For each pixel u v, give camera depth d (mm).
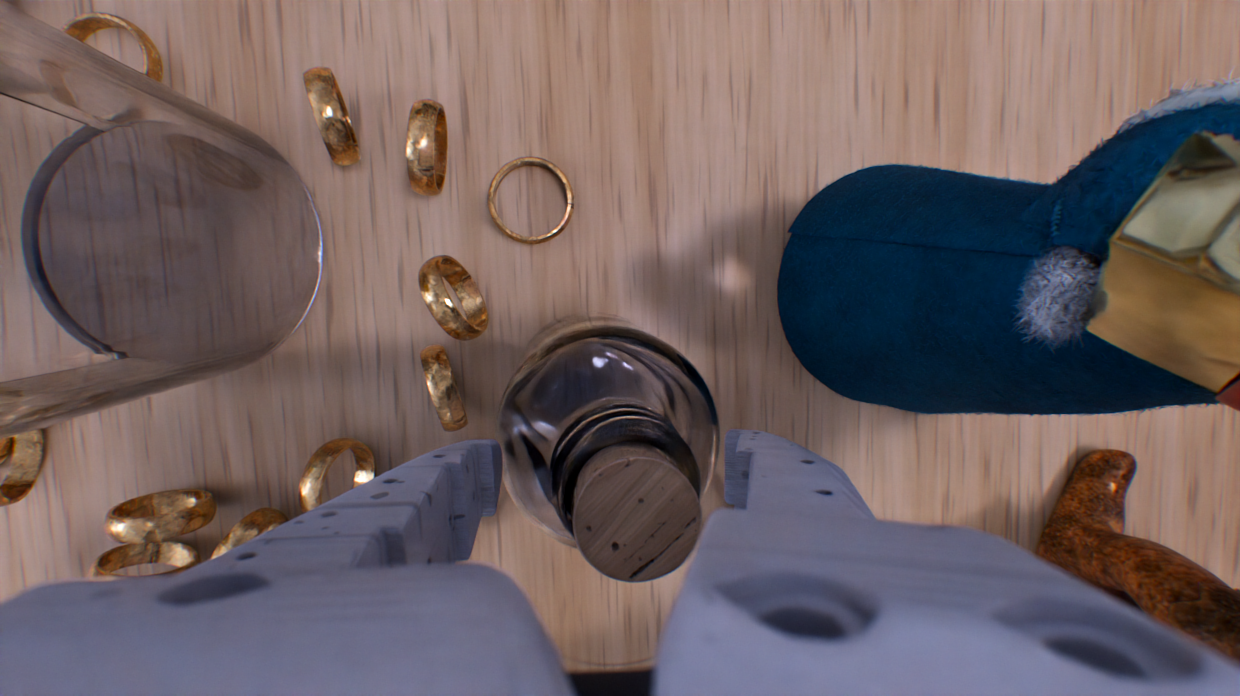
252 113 158
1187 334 55
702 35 166
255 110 158
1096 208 67
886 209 144
